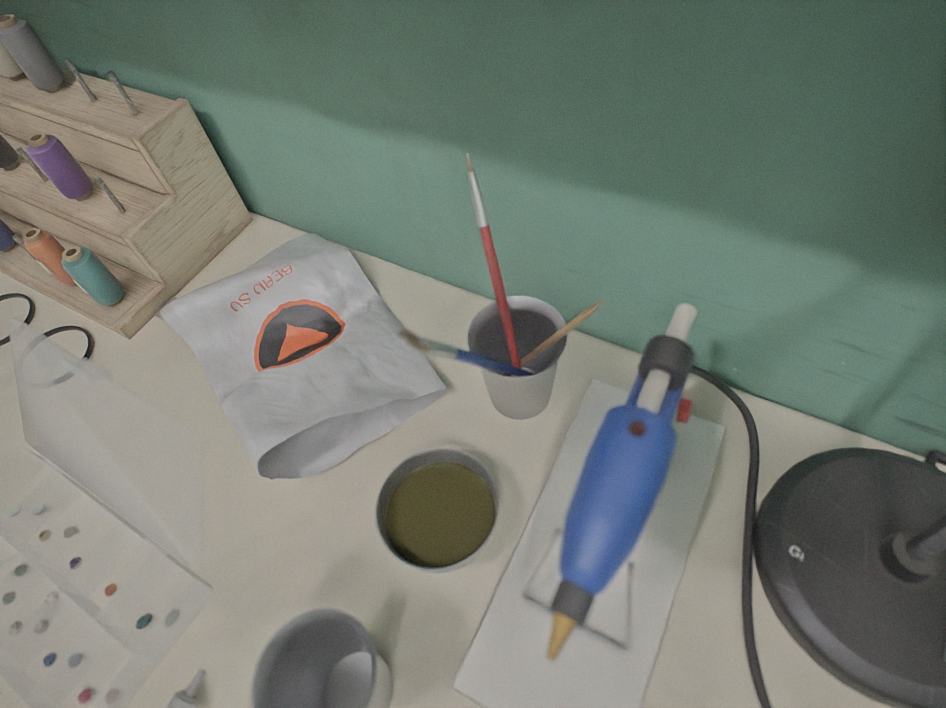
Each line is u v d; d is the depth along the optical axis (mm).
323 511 407
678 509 376
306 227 573
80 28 505
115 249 522
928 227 274
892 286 307
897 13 220
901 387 355
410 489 388
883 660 304
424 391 435
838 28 233
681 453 398
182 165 500
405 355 457
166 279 527
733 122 283
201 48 443
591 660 332
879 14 223
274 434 390
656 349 294
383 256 542
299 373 445
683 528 369
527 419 432
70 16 498
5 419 480
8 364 514
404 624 360
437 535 369
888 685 300
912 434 380
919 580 316
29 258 575
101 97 508
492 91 339
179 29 439
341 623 299
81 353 513
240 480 427
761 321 371
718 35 257
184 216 520
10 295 558
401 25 336
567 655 335
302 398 425
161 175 489
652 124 305
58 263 518
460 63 336
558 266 429
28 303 556
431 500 383
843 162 271
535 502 396
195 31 431
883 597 319
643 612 344
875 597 319
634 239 372
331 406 412
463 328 487
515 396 396
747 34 251
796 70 252
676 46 269
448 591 368
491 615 351
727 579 356
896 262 296
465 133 375
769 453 399
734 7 245
